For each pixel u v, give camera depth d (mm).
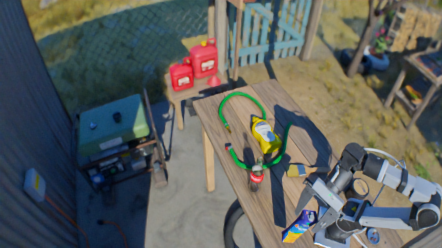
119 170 1454
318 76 2873
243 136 1033
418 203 420
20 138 903
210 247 1428
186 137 2033
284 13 2474
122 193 1618
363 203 631
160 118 2167
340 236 712
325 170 919
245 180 885
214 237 1475
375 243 721
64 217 1234
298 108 1189
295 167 921
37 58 1261
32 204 877
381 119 2421
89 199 1545
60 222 1150
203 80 2004
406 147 2150
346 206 667
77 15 4104
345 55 3096
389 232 749
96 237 1366
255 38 2540
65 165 1499
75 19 4065
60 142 1476
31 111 1096
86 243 1323
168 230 1477
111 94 2375
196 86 1941
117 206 1544
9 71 866
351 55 3390
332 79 2864
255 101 1175
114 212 1510
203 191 1699
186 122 2154
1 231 575
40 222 904
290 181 894
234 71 2004
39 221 897
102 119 1385
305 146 1019
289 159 965
